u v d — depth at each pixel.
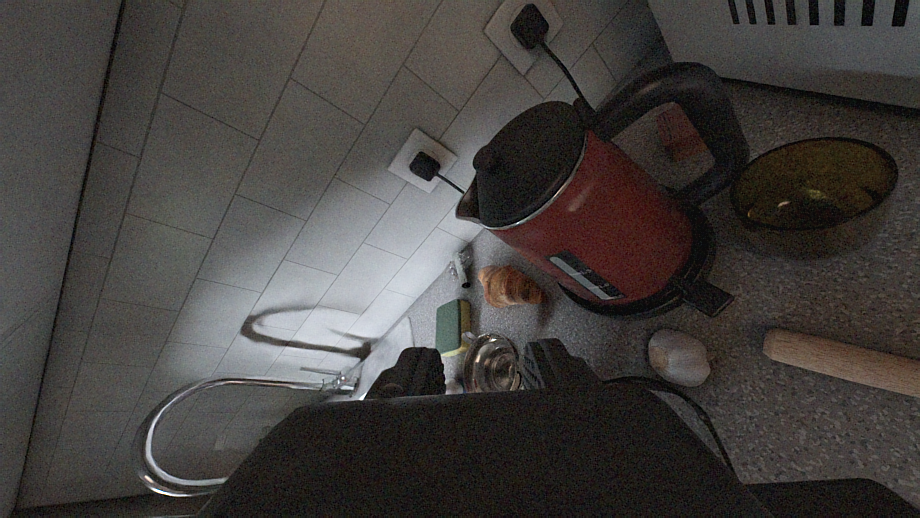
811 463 0.204
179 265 0.474
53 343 0.502
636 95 0.185
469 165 0.503
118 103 0.330
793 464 0.209
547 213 0.203
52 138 0.287
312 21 0.331
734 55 0.303
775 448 0.218
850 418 0.199
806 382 0.219
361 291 0.625
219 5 0.304
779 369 0.231
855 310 0.215
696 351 0.244
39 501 0.801
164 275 0.478
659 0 0.314
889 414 0.189
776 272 0.254
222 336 0.598
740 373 0.246
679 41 0.344
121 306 0.493
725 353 0.258
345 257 0.556
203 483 0.461
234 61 0.334
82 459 0.733
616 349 0.325
